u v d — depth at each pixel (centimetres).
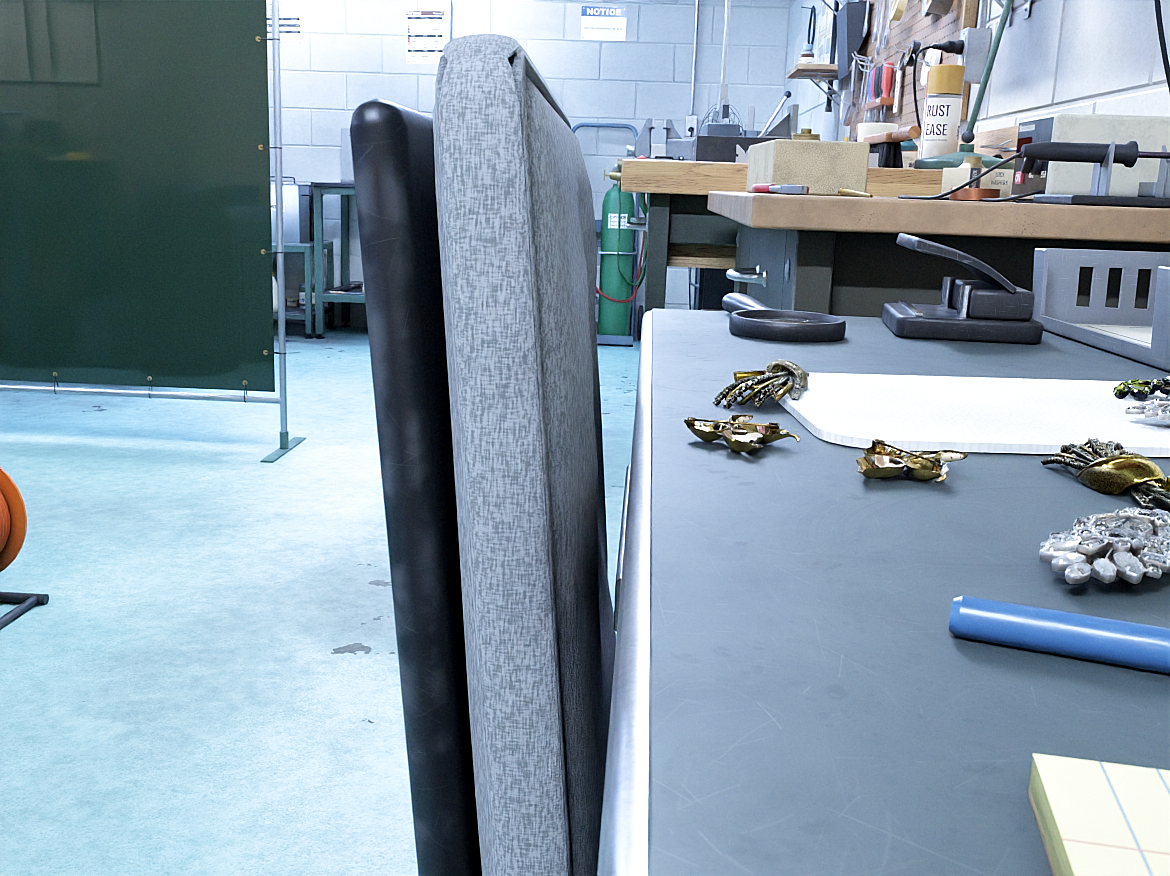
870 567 32.5
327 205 658.6
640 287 657.7
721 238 209.9
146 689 193.1
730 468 43.4
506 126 33.1
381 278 35.5
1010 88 226.7
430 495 37.2
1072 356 78.4
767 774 20.7
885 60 339.3
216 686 195.1
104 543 267.4
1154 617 29.3
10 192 352.0
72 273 356.1
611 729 24.0
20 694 189.6
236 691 193.5
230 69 340.6
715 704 23.5
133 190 349.7
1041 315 93.4
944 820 19.4
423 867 39.8
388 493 37.1
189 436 378.3
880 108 335.8
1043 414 54.1
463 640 42.0
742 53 628.2
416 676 38.2
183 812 156.4
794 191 117.9
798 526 36.2
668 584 30.5
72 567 250.7
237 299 354.7
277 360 539.1
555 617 36.8
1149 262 94.9
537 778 37.2
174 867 144.0
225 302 355.2
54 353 361.8
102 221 352.2
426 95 642.7
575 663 38.4
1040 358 76.8
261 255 351.5
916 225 107.9
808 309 115.0
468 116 33.0
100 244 353.7
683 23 626.8
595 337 67.7
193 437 377.1
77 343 360.7
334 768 169.5
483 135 33.0
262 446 368.0
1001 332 83.9
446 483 39.7
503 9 630.8
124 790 161.5
